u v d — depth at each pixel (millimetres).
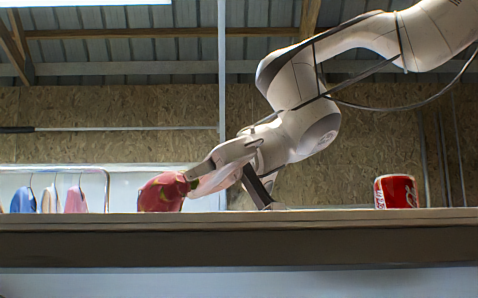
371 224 858
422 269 1157
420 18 1229
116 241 852
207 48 6663
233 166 1247
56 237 851
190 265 846
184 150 6340
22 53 6310
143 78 6706
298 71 1288
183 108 6468
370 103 6533
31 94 6474
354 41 1292
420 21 1227
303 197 6233
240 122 6439
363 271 1157
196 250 852
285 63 1289
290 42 6658
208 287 1275
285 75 1285
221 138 6011
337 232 864
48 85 6658
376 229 867
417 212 864
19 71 6211
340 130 6440
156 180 1232
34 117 6403
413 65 1252
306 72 1293
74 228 845
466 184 6307
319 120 1259
